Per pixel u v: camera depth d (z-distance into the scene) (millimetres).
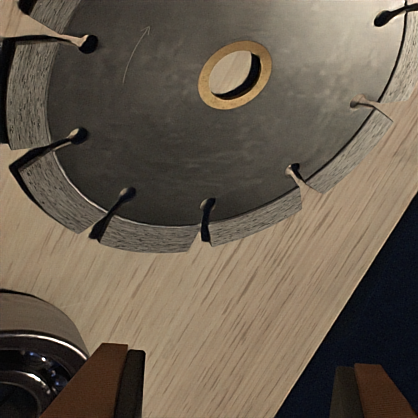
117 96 278
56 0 252
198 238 330
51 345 305
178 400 381
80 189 294
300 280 365
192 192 312
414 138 342
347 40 299
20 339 298
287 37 289
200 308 352
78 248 311
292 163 326
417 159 349
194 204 316
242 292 356
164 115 289
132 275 328
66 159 285
